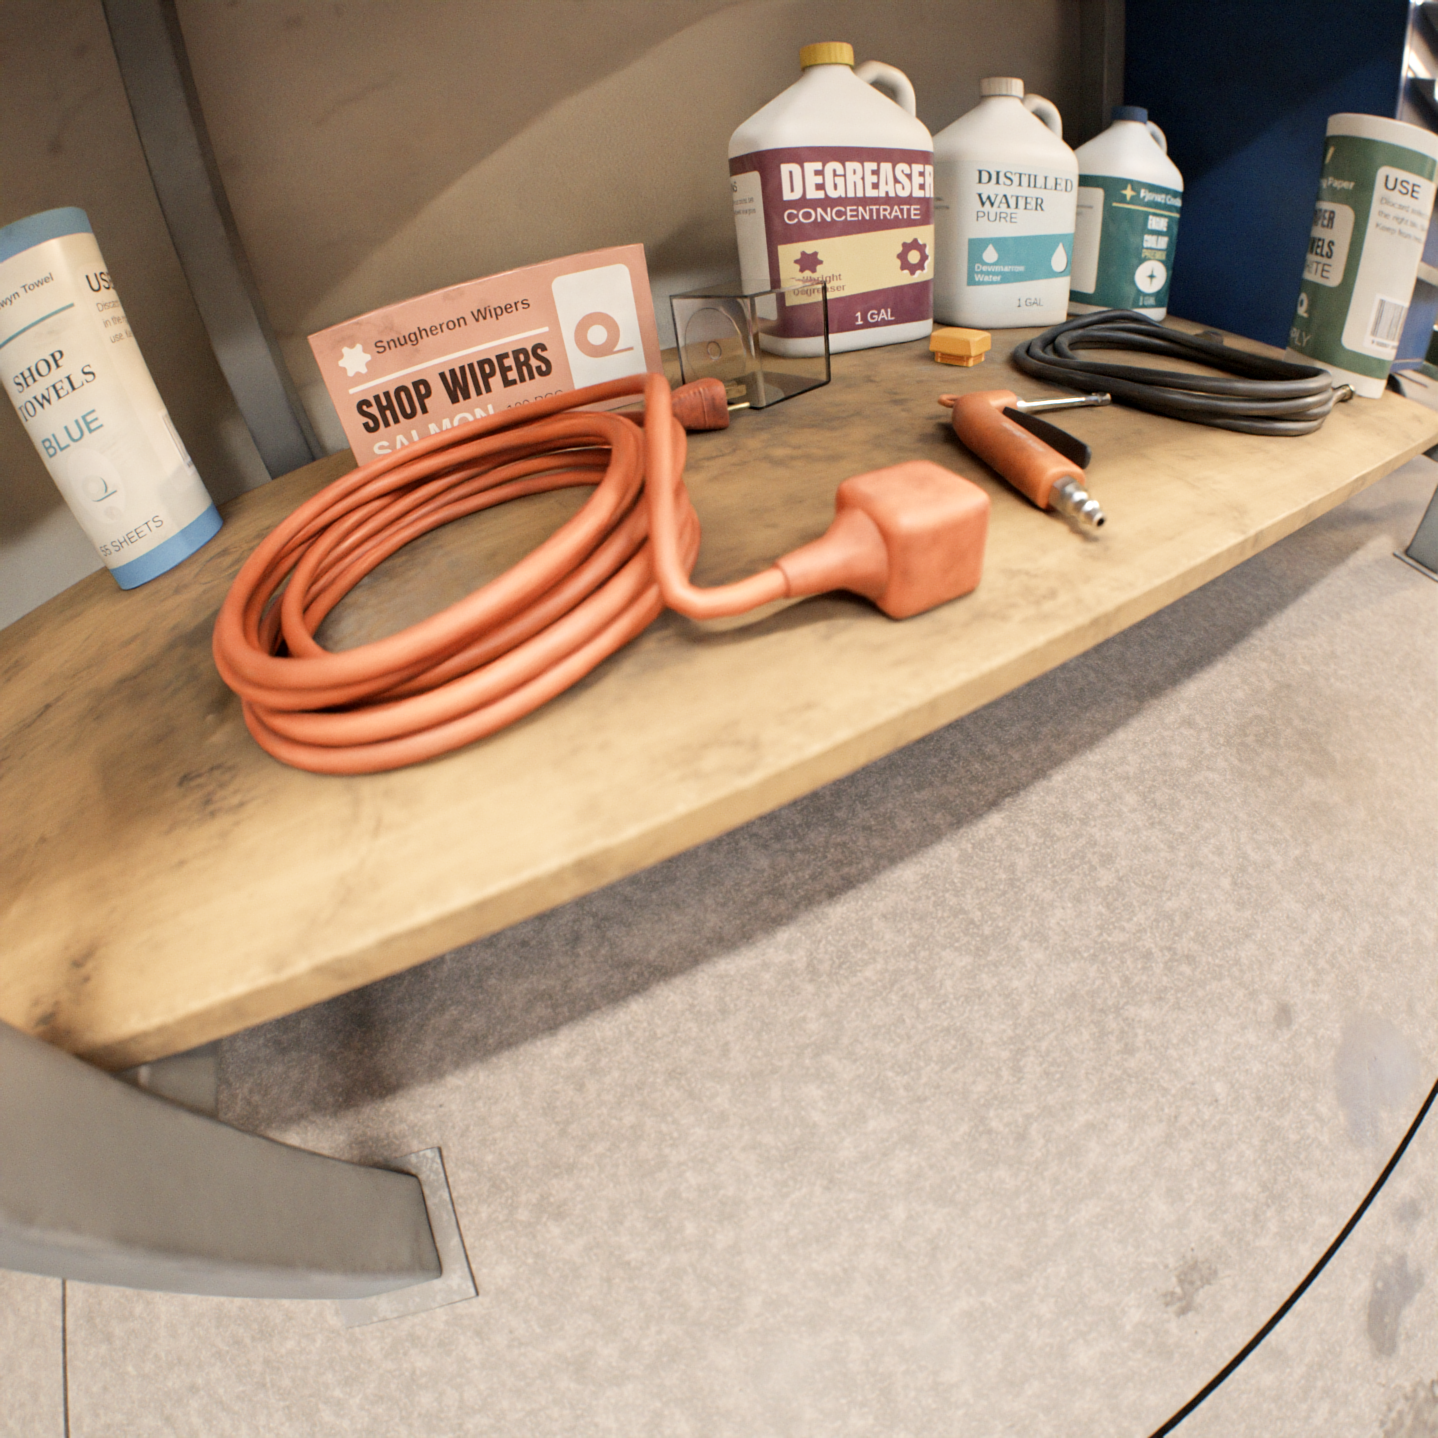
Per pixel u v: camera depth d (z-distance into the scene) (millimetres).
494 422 288
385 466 273
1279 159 479
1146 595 204
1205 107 519
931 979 278
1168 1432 110
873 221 418
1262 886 278
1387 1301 112
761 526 256
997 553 225
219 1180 112
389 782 168
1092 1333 149
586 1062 262
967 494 179
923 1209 201
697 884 332
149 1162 93
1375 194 293
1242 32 403
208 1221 99
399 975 299
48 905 136
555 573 174
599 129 483
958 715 186
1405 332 609
